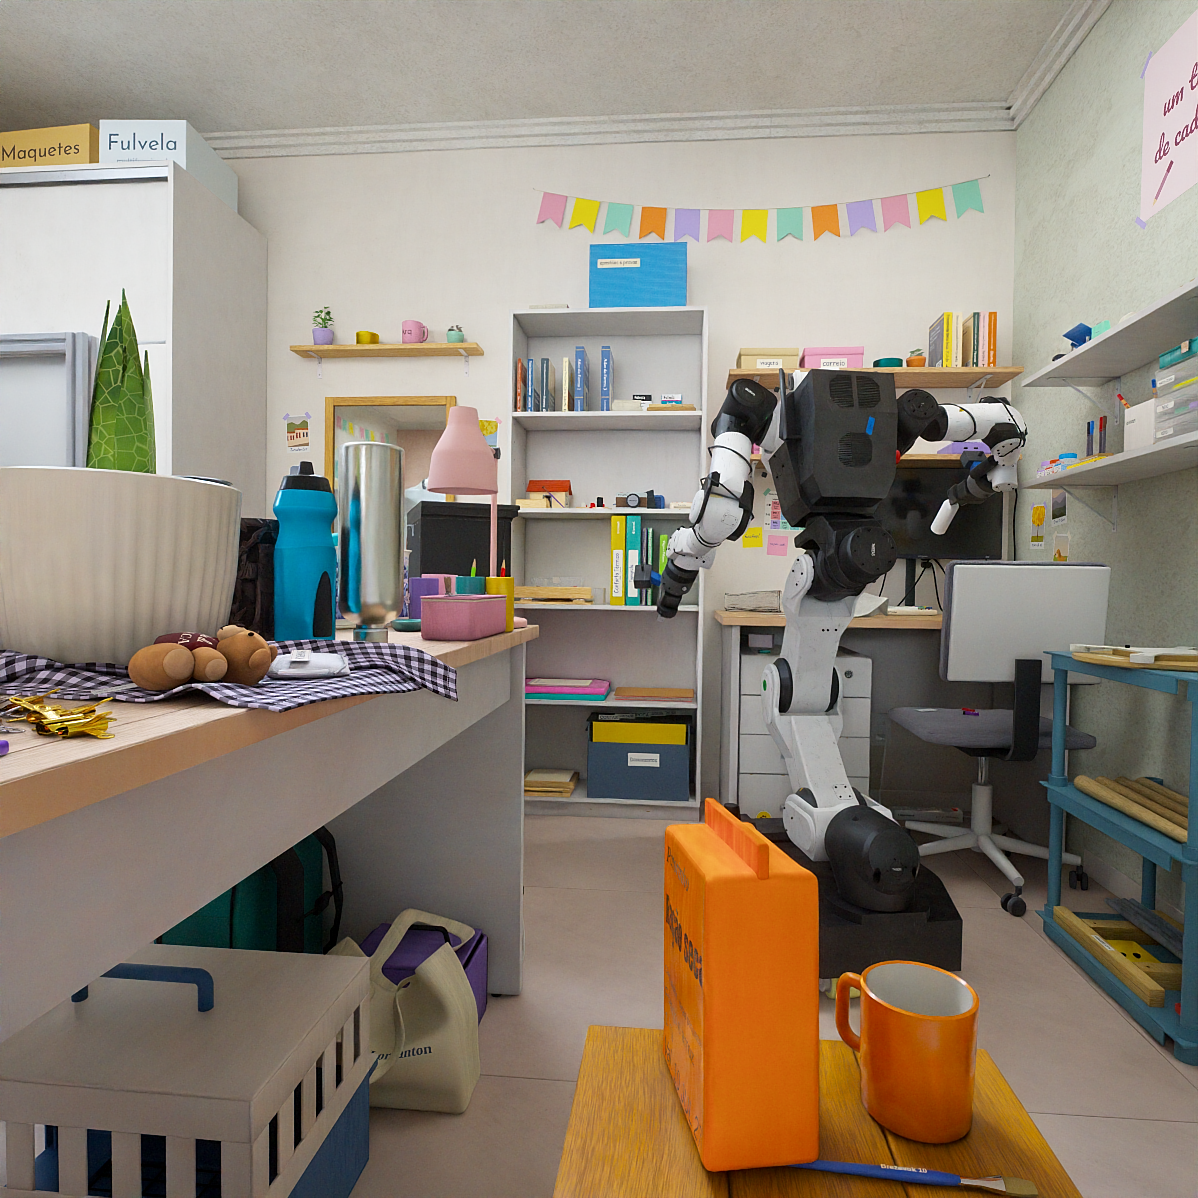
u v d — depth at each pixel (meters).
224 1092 0.788
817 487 1.701
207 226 2.643
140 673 0.541
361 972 1.051
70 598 0.619
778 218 2.855
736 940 0.488
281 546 0.881
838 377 1.710
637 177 2.903
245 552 0.905
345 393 3.021
